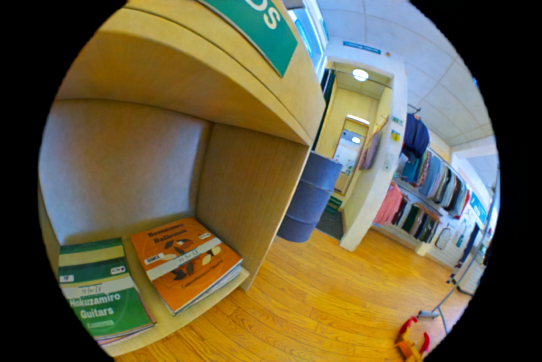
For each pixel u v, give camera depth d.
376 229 2.070
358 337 0.265
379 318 0.351
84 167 0.117
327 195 0.988
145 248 0.281
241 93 0.108
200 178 0.584
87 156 0.121
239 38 0.059
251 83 0.098
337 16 0.488
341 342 0.262
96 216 0.179
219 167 0.510
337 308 0.485
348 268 0.865
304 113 0.220
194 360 0.115
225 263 0.394
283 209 0.391
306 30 0.695
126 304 0.094
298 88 0.164
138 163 0.308
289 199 0.380
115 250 0.190
